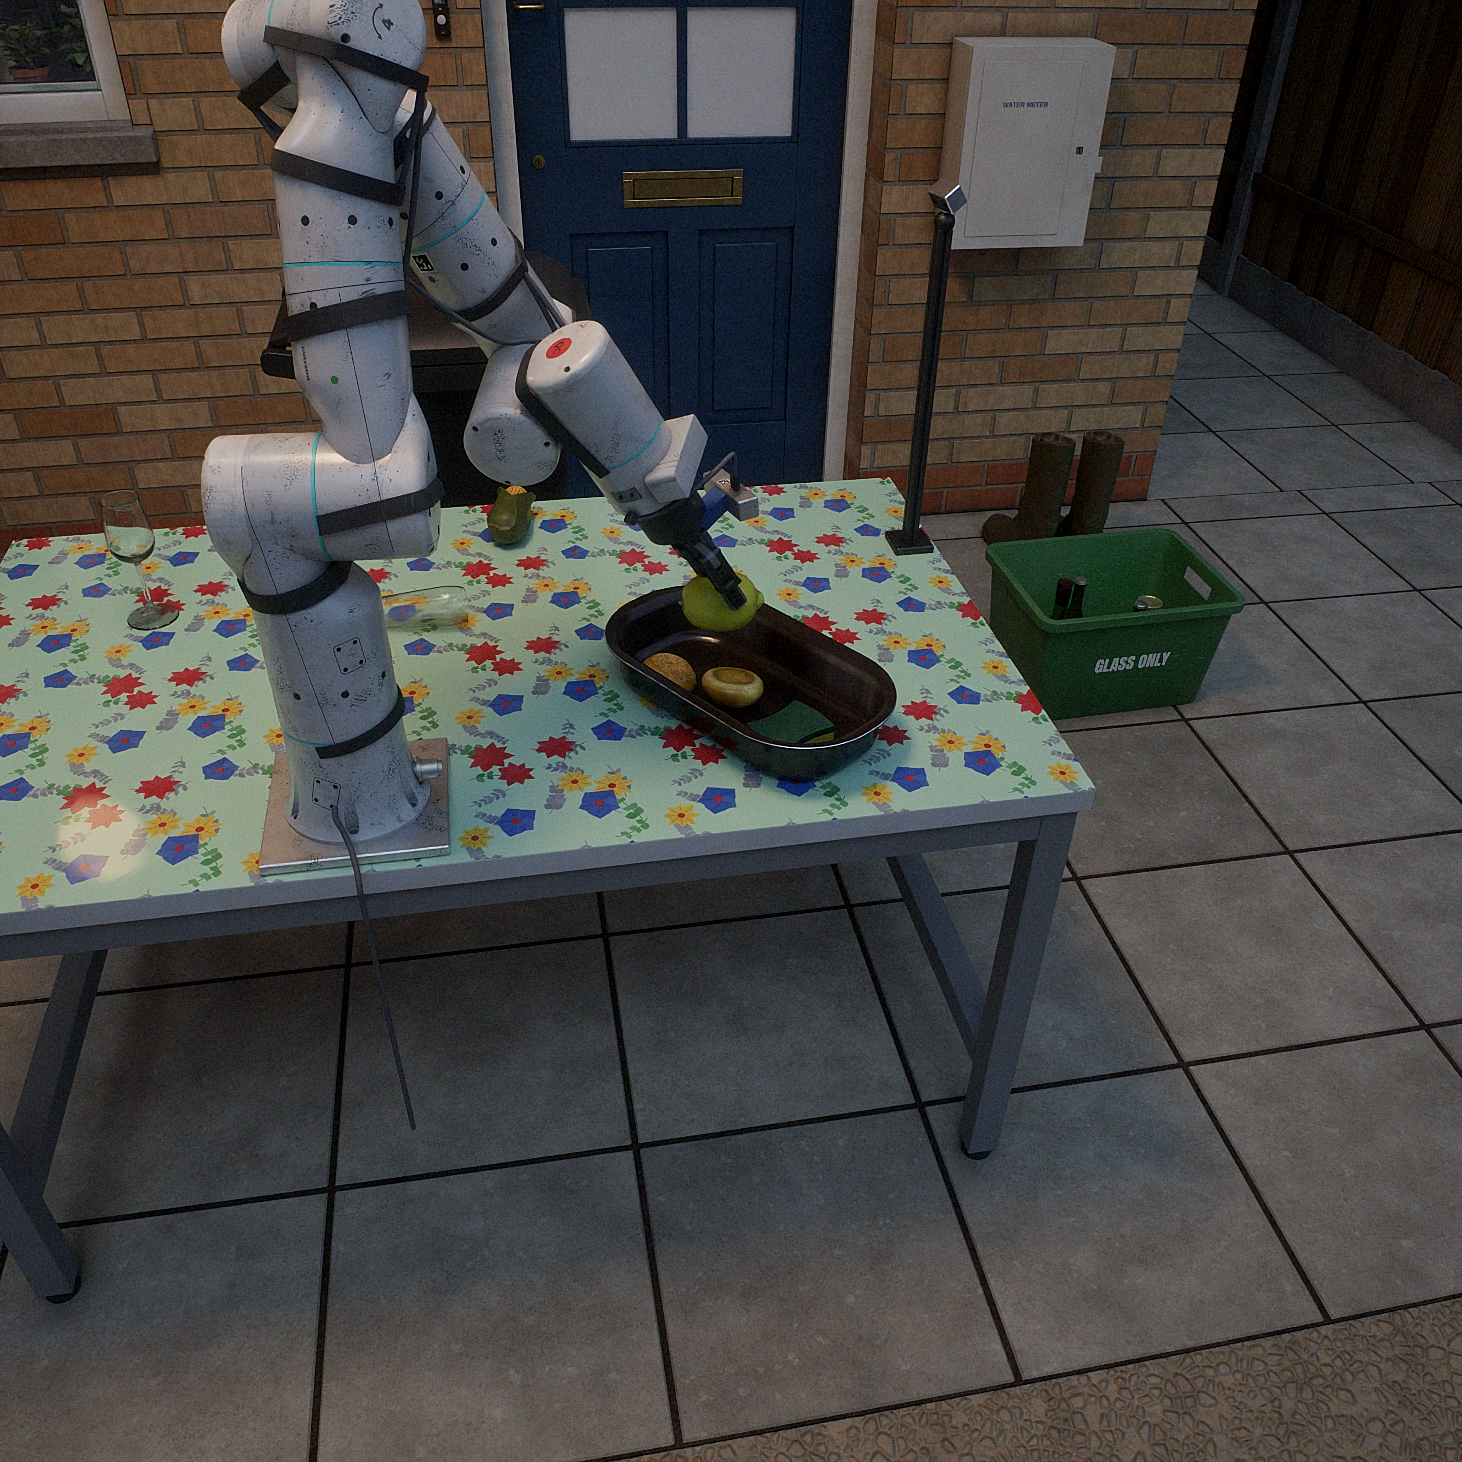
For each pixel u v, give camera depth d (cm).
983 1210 183.1
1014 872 158.7
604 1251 176.8
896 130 295.7
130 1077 198.7
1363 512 367.8
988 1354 165.9
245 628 170.1
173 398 302.0
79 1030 180.8
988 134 286.2
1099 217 317.2
